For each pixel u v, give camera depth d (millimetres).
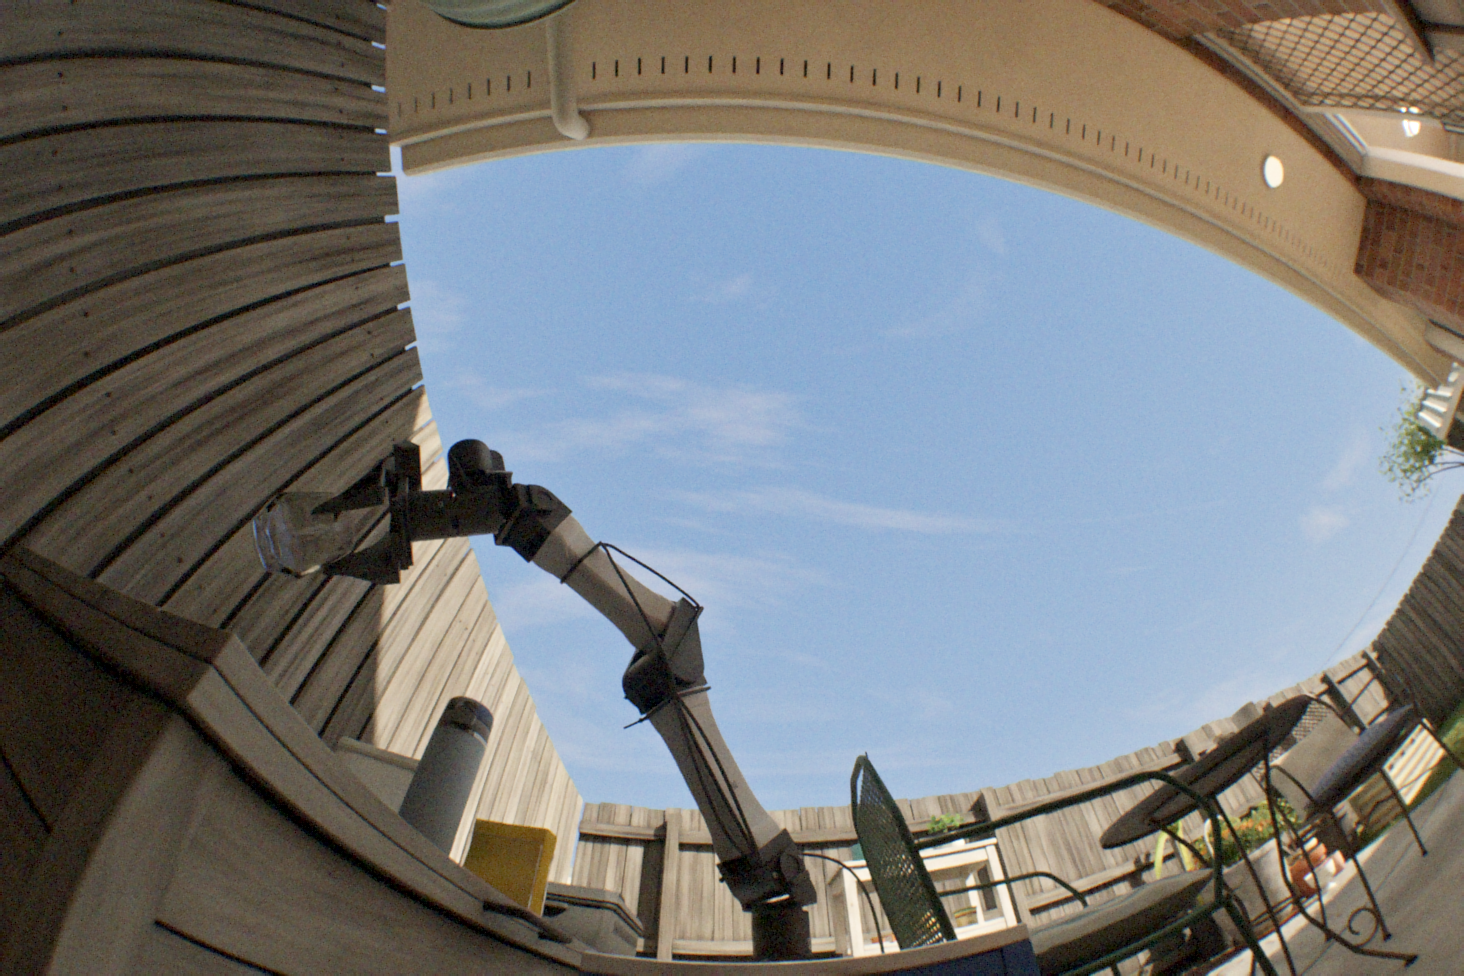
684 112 1299
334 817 177
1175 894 357
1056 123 1182
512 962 360
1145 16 837
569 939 394
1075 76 1076
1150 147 1165
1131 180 1237
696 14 1057
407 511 427
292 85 457
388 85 1065
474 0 514
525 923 382
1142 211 1376
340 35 509
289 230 583
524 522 534
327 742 691
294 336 642
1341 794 491
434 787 450
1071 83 1093
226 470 511
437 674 1161
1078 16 945
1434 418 2298
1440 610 1629
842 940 1352
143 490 349
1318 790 574
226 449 510
